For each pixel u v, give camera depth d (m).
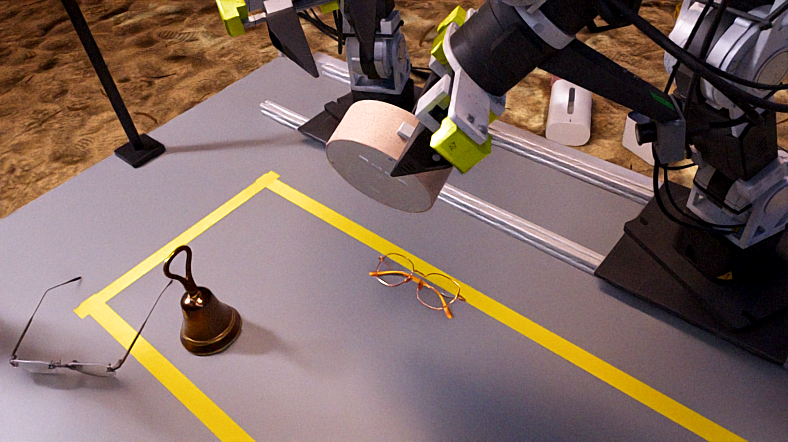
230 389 0.685
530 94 2.280
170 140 1.040
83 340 0.752
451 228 0.835
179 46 2.787
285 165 0.965
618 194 0.854
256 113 1.077
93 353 0.736
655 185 0.603
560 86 2.145
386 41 0.847
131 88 2.555
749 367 0.651
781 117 2.056
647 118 1.943
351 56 0.869
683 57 0.327
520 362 0.678
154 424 0.662
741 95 0.330
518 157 0.930
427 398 0.656
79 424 0.670
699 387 0.640
